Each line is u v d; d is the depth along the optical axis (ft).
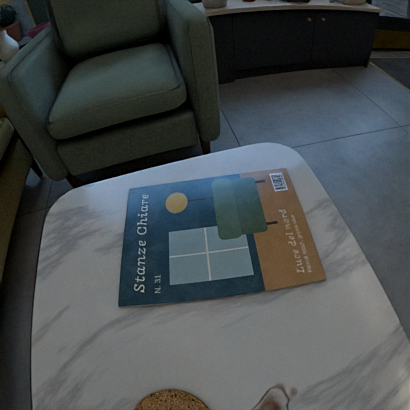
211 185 1.447
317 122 4.007
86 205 1.461
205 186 1.446
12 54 3.576
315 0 4.334
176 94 2.451
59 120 2.334
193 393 0.828
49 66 2.707
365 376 0.783
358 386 0.764
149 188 1.475
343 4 4.168
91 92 2.391
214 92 2.573
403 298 2.153
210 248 1.204
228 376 0.861
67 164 2.823
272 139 3.806
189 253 1.197
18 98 2.044
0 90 1.889
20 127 2.229
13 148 2.842
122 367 0.901
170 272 1.143
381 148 3.523
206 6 3.992
